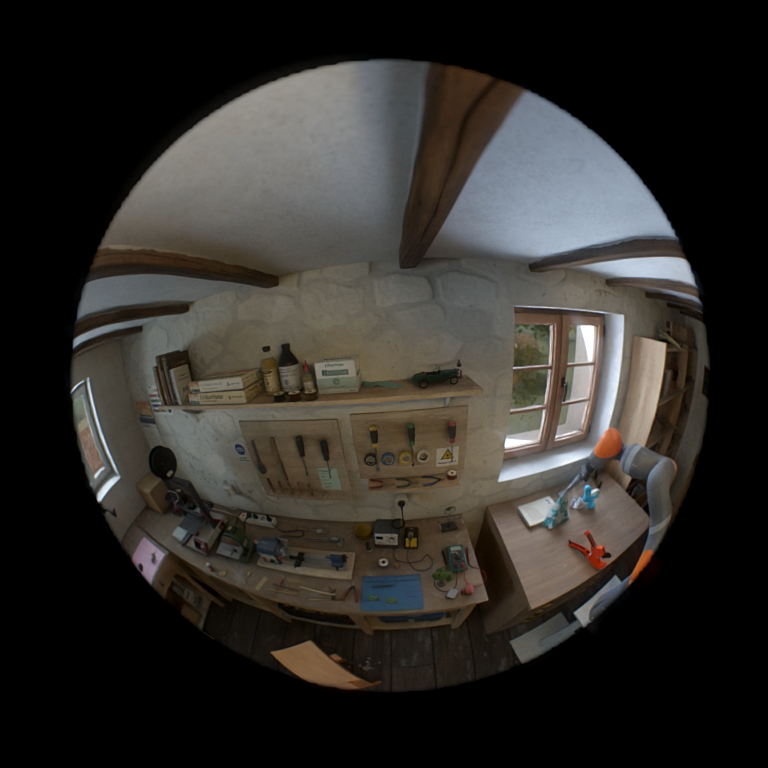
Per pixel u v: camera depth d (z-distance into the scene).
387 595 0.705
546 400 1.218
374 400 0.775
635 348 0.872
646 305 0.839
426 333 0.920
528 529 0.895
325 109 0.102
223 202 0.222
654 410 0.705
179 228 0.226
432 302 0.886
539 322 1.067
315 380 0.970
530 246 0.588
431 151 0.163
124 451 0.835
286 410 1.006
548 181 0.210
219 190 0.186
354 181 0.268
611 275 0.720
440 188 0.248
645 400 0.793
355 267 0.846
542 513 0.945
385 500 1.142
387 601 0.671
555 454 1.250
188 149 0.065
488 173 0.234
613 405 1.036
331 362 0.816
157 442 1.086
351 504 1.158
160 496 0.946
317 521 1.179
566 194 0.229
